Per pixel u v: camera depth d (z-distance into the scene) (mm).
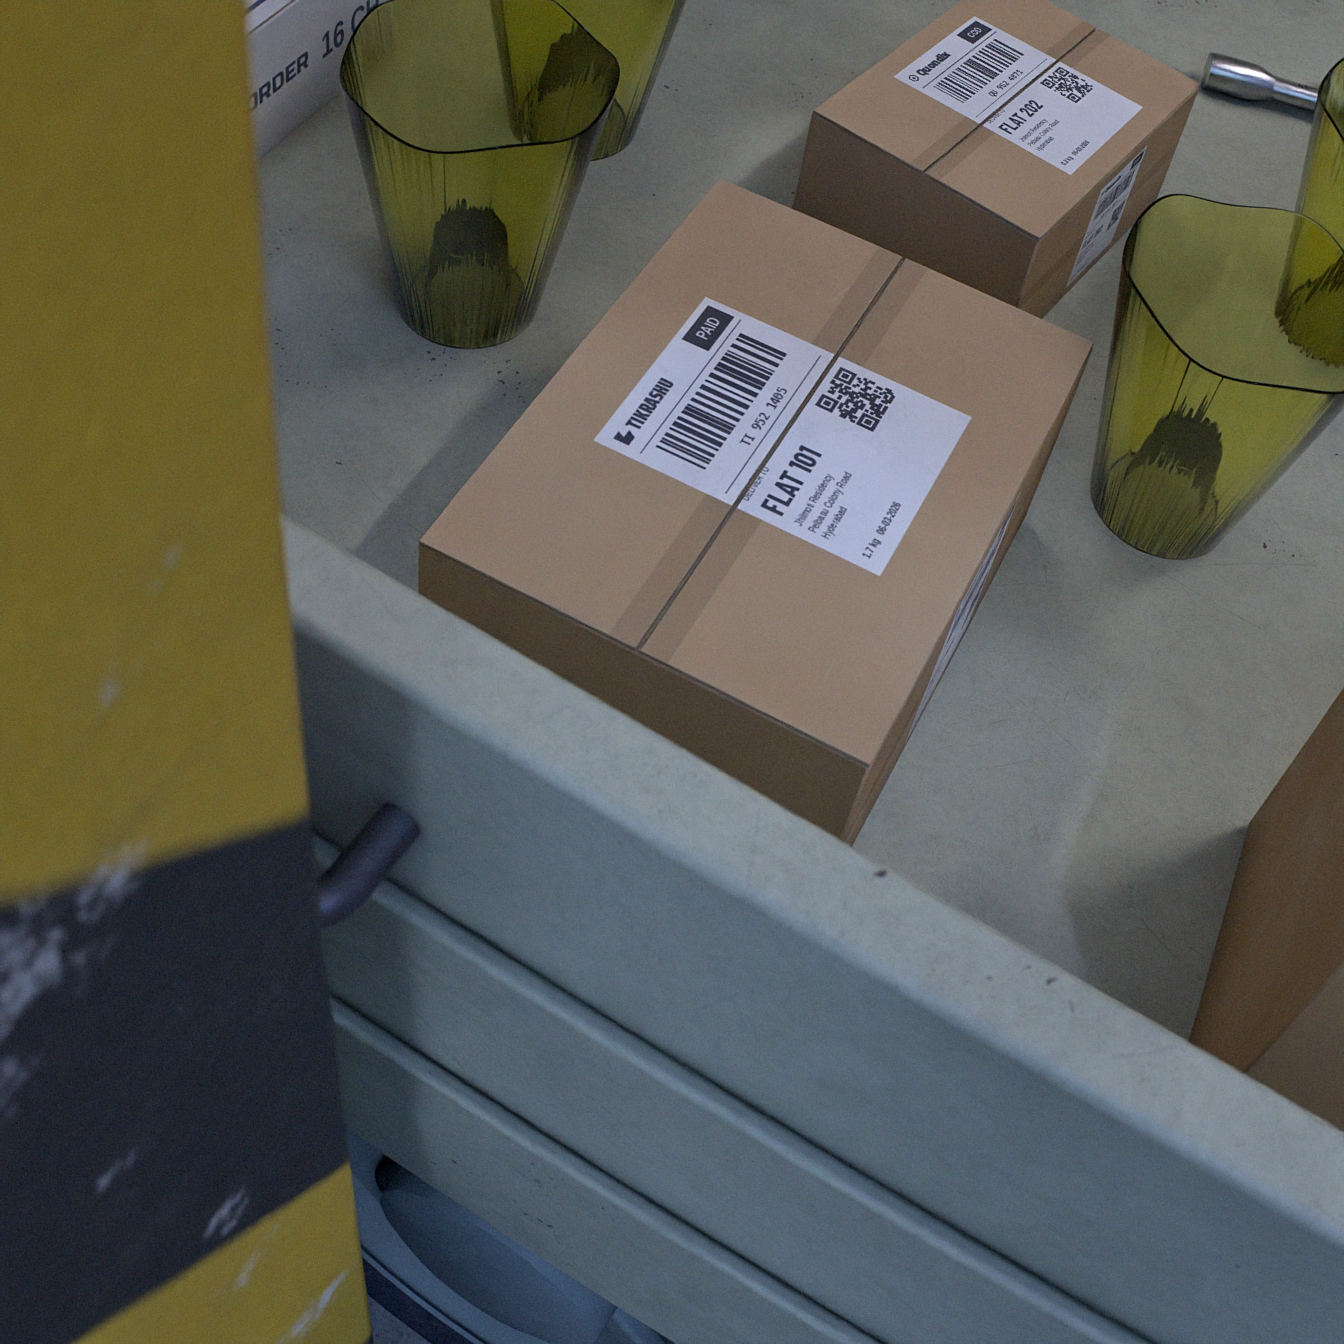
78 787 199
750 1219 499
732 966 400
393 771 425
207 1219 318
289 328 898
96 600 183
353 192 963
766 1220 493
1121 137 924
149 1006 247
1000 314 784
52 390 157
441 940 461
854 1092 410
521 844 414
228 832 243
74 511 171
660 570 679
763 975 395
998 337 775
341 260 931
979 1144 395
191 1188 302
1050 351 774
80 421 164
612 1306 990
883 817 770
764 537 694
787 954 382
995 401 752
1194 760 805
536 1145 535
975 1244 428
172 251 163
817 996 388
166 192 157
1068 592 854
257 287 181
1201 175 1062
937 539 703
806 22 1105
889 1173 430
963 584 692
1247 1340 392
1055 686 821
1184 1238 375
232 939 263
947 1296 445
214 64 153
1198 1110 356
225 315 177
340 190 963
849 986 377
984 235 886
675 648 659
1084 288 984
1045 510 883
